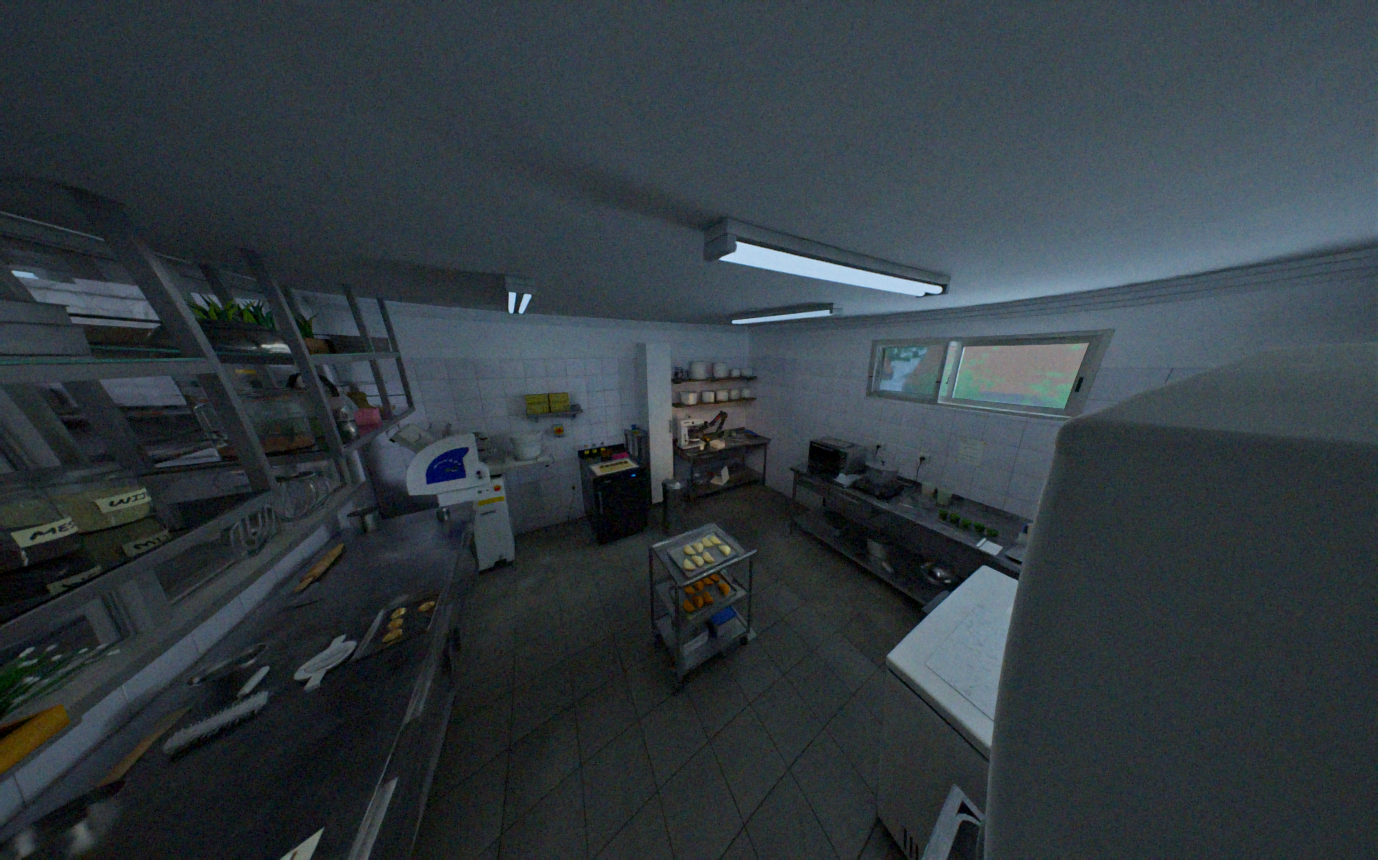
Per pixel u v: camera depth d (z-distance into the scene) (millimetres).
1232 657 77
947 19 334
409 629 1525
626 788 1605
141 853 1059
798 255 908
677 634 1826
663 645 2248
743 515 3951
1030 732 104
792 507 3481
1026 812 110
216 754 1211
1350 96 562
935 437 2789
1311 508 69
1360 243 1476
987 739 1131
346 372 2620
